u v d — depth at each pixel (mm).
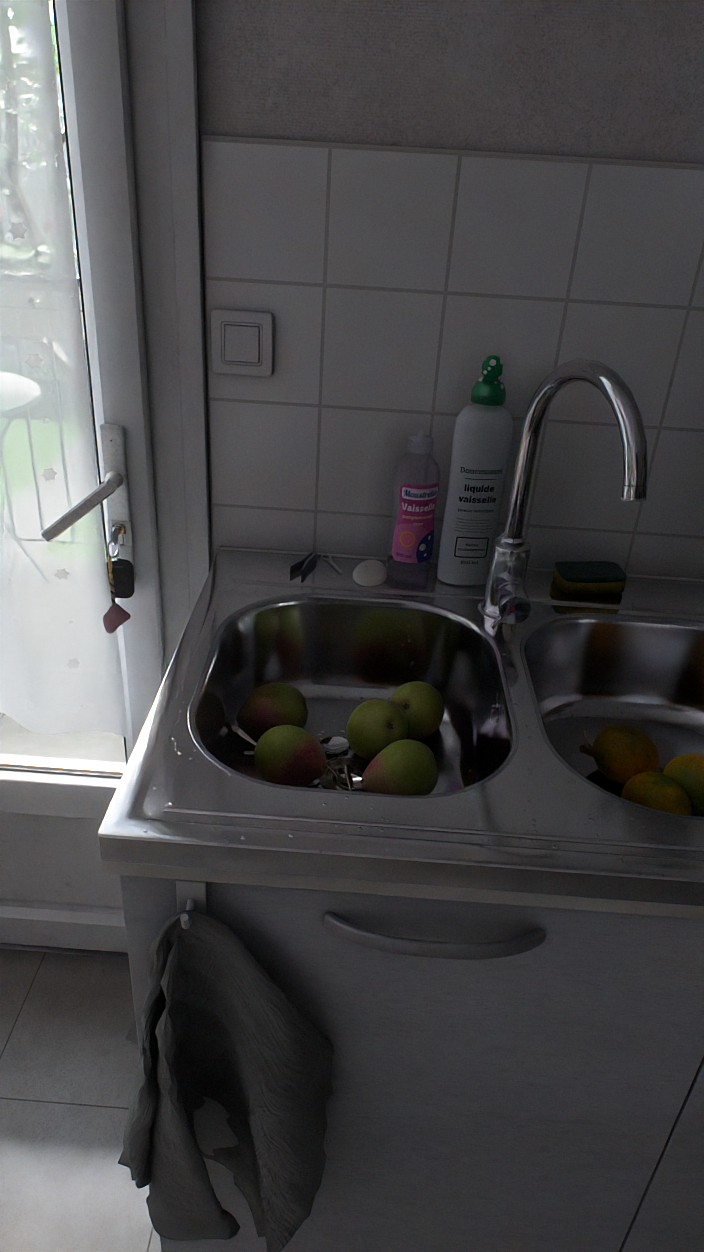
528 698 942
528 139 970
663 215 994
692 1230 1026
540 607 1134
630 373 1086
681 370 1081
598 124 959
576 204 994
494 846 732
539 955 797
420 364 1094
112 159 970
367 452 1156
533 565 1228
